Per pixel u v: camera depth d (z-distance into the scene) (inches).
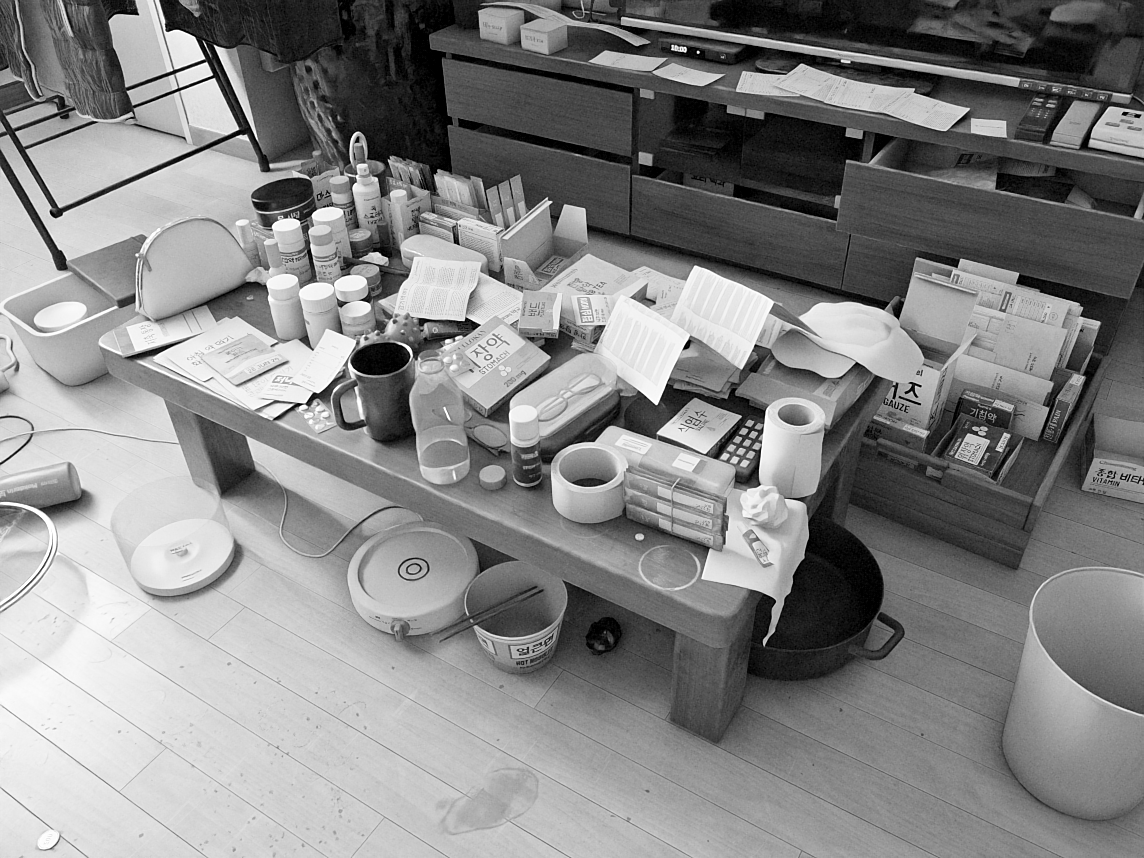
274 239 57.96
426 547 58.56
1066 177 72.78
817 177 80.94
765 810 46.40
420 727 50.44
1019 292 64.49
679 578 41.08
